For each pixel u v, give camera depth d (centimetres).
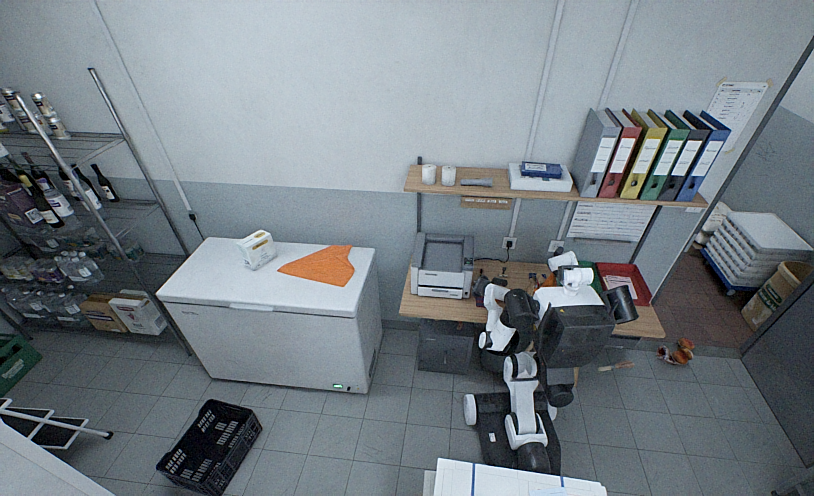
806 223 309.3
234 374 267.5
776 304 291.0
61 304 281.6
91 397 269.5
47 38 192.6
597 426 251.0
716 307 332.3
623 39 163.2
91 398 268.9
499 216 231.2
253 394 270.6
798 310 245.0
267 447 241.9
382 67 183.1
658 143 164.2
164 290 217.9
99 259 277.2
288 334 227.6
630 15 157.4
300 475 229.1
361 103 195.7
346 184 228.9
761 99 173.2
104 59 196.2
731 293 338.9
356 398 267.7
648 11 156.8
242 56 187.3
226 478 226.2
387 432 248.8
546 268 247.2
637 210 216.4
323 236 258.3
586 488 148.2
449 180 191.4
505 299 157.1
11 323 295.1
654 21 158.8
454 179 192.5
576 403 263.7
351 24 172.6
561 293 154.3
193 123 214.2
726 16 154.9
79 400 267.8
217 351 249.8
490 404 238.4
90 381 279.6
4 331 296.2
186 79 198.1
